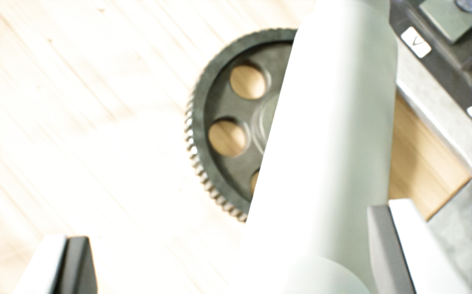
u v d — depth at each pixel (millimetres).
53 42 645
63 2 653
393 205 101
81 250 100
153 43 660
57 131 633
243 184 641
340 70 164
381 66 171
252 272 125
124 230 628
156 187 639
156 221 634
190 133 636
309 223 129
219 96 651
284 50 667
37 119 632
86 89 643
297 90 162
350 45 171
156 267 628
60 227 620
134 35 658
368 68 167
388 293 90
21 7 646
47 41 645
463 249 674
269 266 124
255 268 125
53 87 639
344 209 134
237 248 641
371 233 100
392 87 172
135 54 655
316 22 182
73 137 635
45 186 624
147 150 643
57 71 642
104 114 642
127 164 638
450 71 665
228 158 643
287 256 124
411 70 684
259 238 130
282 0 686
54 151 630
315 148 144
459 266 671
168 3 668
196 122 638
